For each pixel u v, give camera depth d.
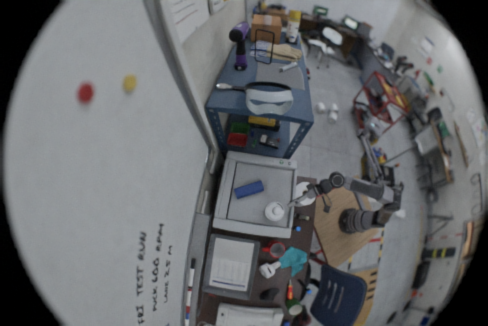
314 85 2.169
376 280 1.068
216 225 0.596
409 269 1.011
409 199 1.462
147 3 0.101
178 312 0.353
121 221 0.178
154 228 0.278
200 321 0.546
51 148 0.056
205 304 0.600
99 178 0.135
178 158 0.369
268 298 0.578
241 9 0.619
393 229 1.335
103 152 0.139
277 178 0.686
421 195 1.458
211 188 0.798
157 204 0.290
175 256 0.381
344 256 0.844
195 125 0.441
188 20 0.234
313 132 1.840
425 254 0.948
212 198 0.847
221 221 0.603
